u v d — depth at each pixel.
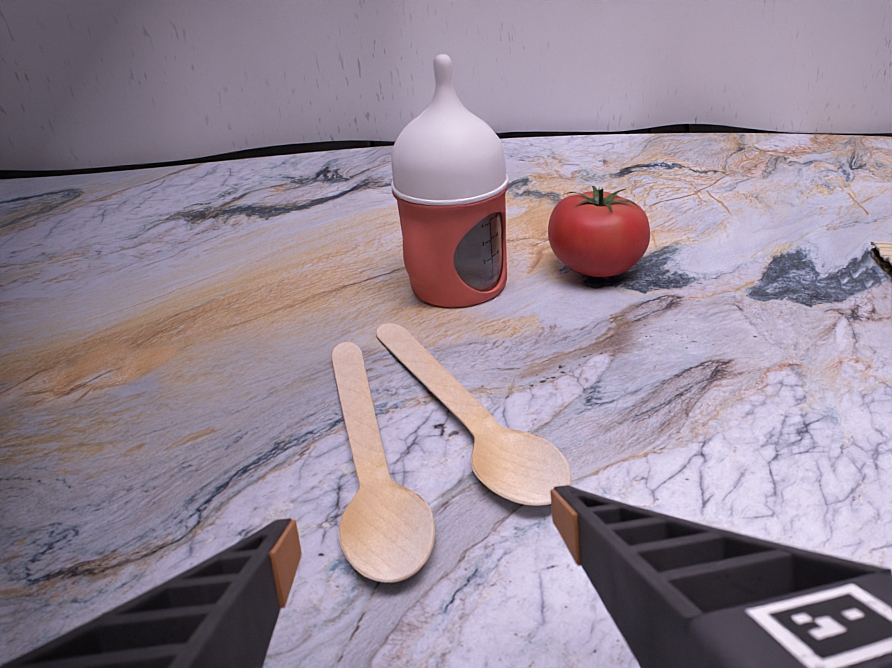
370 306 0.349
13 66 0.435
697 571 0.108
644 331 0.350
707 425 0.295
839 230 0.480
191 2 0.453
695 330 0.355
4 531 0.212
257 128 0.532
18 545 0.208
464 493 0.252
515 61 0.562
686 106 0.653
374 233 0.418
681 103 0.648
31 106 0.452
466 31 0.529
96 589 0.199
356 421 0.269
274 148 0.706
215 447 0.257
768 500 0.262
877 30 0.632
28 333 0.306
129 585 0.202
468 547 0.232
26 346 0.297
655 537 0.138
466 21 0.524
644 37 0.580
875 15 0.621
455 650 0.200
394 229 0.424
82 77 0.452
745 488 0.266
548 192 0.490
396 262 0.389
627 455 0.276
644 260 0.413
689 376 0.322
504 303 0.361
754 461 0.279
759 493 0.265
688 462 0.276
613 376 0.317
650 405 0.303
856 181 0.572
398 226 0.428
